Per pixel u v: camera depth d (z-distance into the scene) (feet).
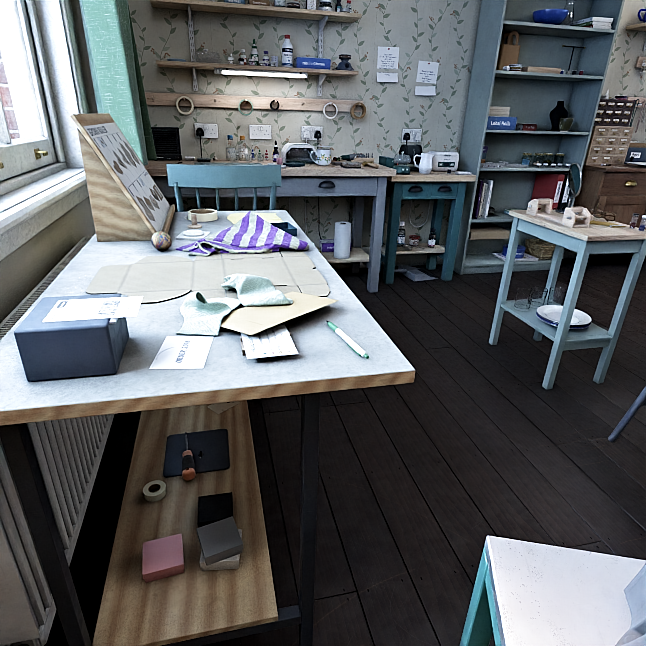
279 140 10.188
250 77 9.553
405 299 9.897
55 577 2.349
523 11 10.159
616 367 7.412
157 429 4.524
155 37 8.904
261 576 3.124
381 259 10.997
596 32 9.935
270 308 2.664
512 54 10.186
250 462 4.137
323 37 9.555
